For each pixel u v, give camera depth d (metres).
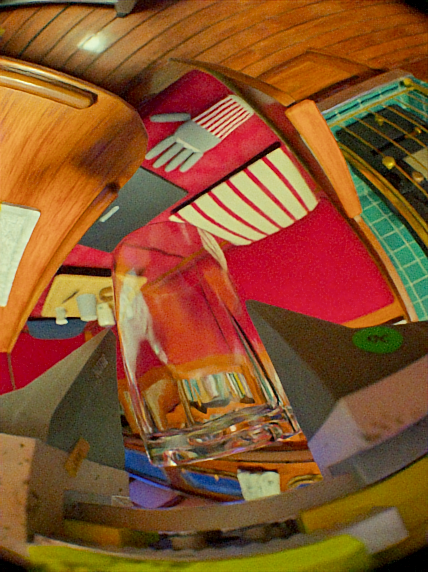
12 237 0.155
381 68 0.230
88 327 1.529
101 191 0.147
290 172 0.444
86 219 0.159
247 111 0.318
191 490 0.793
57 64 0.298
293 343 0.050
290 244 0.742
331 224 0.664
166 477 0.912
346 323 0.681
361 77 0.287
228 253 0.899
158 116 0.308
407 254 0.628
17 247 0.169
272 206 0.529
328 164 0.298
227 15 0.226
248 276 0.833
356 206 0.450
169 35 0.298
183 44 0.343
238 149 0.434
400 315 0.566
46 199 0.139
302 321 0.060
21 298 0.271
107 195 0.143
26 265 0.206
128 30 0.248
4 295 0.240
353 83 0.306
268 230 0.652
